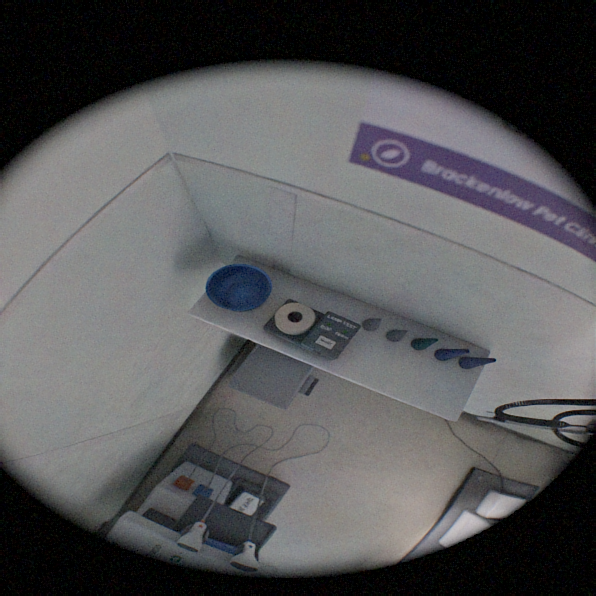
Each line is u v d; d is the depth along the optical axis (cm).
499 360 50.7
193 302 61.7
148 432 90.0
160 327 55.3
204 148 27.5
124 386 56.2
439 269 32.0
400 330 45.3
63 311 31.1
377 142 19.1
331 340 43.2
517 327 36.4
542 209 18.1
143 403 71.2
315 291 51.6
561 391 51.4
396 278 38.2
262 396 102.4
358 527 125.3
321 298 51.1
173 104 22.2
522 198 18.1
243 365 106.1
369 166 21.7
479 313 37.6
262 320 49.7
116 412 59.6
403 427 141.5
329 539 123.2
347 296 51.3
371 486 132.1
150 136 26.2
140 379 61.2
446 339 49.0
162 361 66.3
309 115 19.1
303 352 48.0
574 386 45.9
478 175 18.1
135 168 27.6
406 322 49.9
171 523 80.7
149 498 87.0
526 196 17.8
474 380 46.7
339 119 18.5
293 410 143.9
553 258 22.3
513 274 26.9
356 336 49.0
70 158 20.8
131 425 72.4
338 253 38.2
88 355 40.0
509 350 44.6
